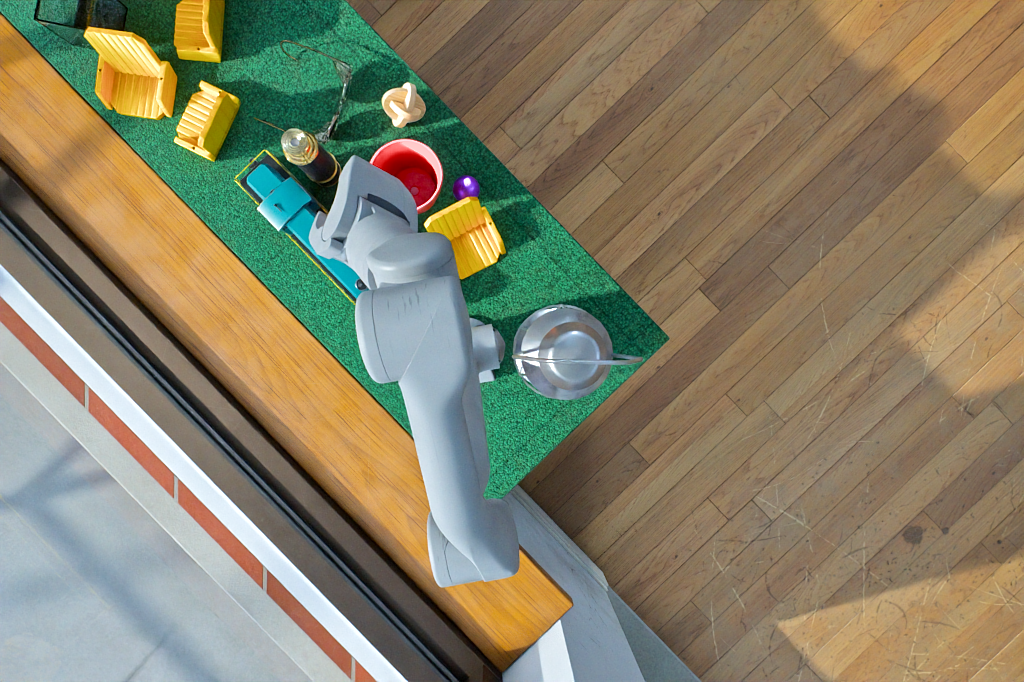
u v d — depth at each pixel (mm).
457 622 930
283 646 960
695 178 1493
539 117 1490
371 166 607
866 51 1488
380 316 363
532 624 930
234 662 1510
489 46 1489
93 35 831
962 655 1513
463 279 921
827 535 1508
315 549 901
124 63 884
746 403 1502
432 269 419
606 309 922
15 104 917
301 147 768
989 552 1509
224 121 882
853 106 1491
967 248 1496
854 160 1493
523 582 929
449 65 1488
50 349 949
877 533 1508
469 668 912
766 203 1494
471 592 929
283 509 907
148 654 1509
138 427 951
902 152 1492
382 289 382
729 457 1504
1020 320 1500
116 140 918
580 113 1490
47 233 901
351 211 540
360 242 496
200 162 918
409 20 1486
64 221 919
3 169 901
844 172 1493
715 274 1497
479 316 922
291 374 924
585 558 1460
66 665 1510
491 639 930
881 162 1493
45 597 1507
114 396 950
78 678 1510
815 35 1488
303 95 917
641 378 1501
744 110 1490
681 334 1499
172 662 1510
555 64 1488
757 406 1503
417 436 402
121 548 1505
